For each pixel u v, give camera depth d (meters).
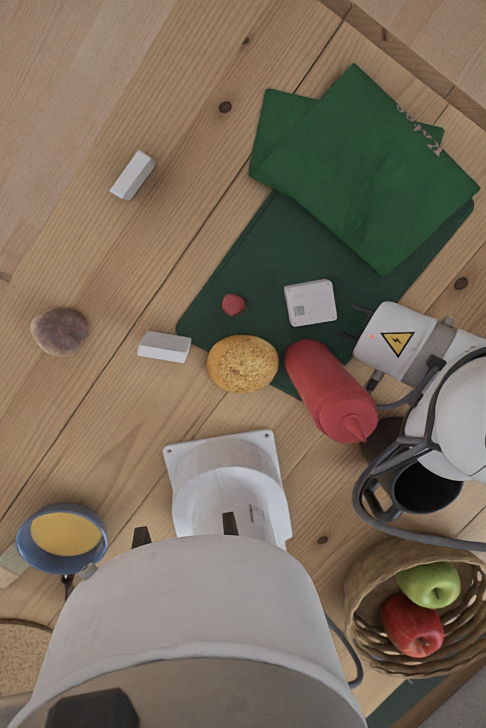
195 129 0.483
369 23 0.489
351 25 0.488
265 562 0.139
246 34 0.460
